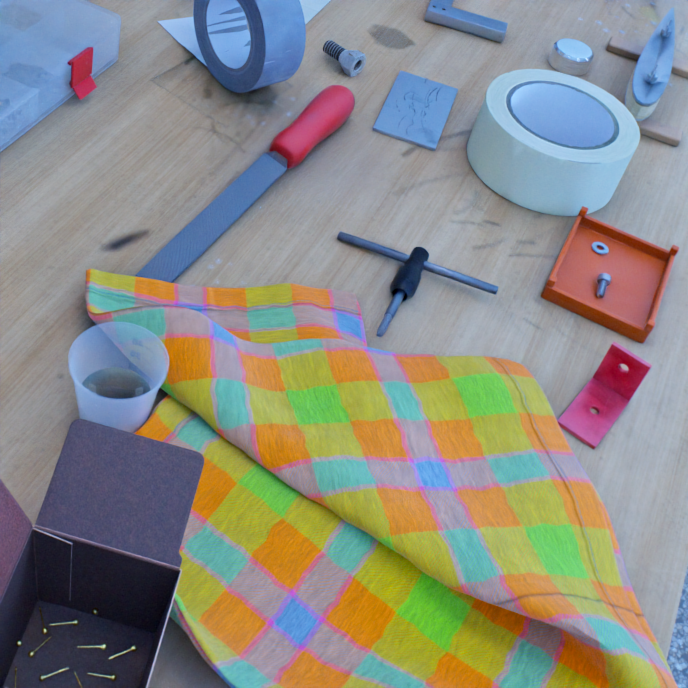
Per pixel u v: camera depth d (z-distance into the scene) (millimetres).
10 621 450
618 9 1005
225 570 506
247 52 825
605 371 628
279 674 467
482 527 516
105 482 470
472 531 513
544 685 485
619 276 710
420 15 946
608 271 712
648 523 566
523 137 735
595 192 745
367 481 524
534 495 539
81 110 774
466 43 920
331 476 526
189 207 709
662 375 650
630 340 669
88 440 479
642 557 550
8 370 586
